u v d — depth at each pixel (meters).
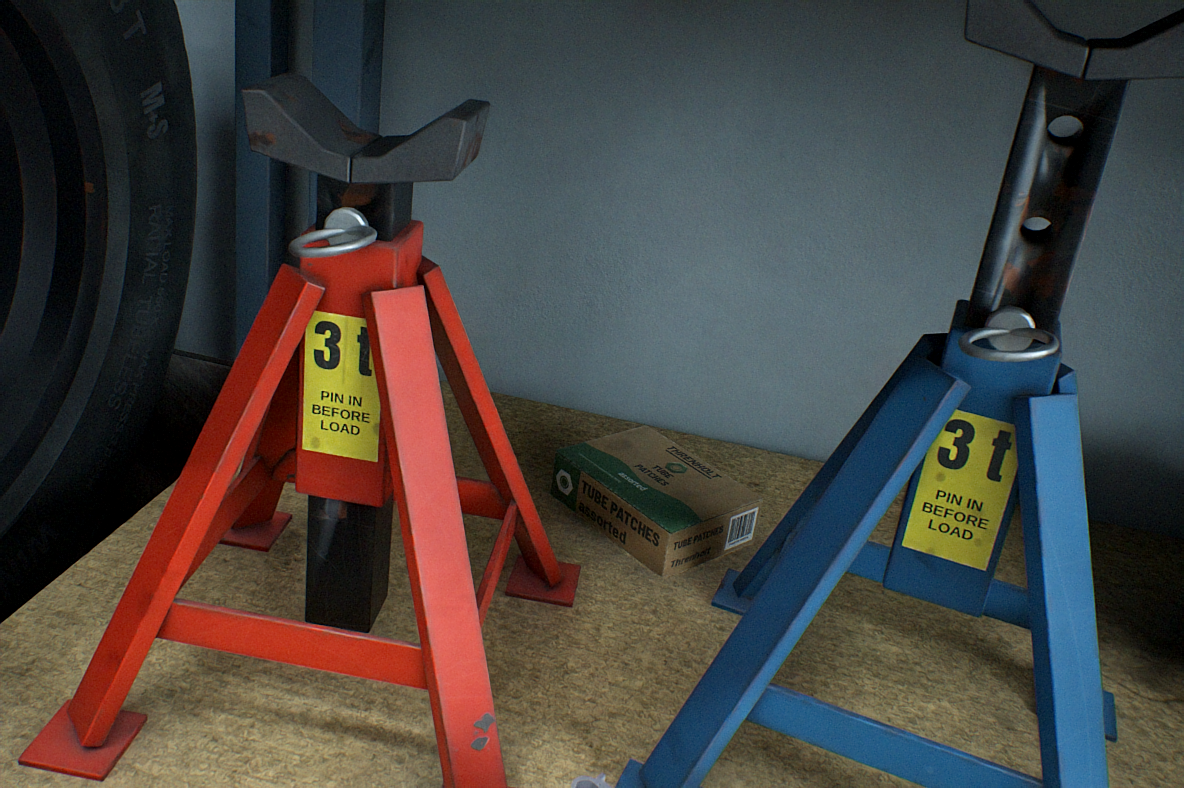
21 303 0.741
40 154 0.724
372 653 0.472
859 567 0.596
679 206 0.813
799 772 0.525
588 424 0.846
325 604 0.538
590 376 0.879
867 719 0.457
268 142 0.448
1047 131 0.433
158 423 0.992
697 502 0.684
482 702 0.472
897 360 0.812
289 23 0.839
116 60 0.719
